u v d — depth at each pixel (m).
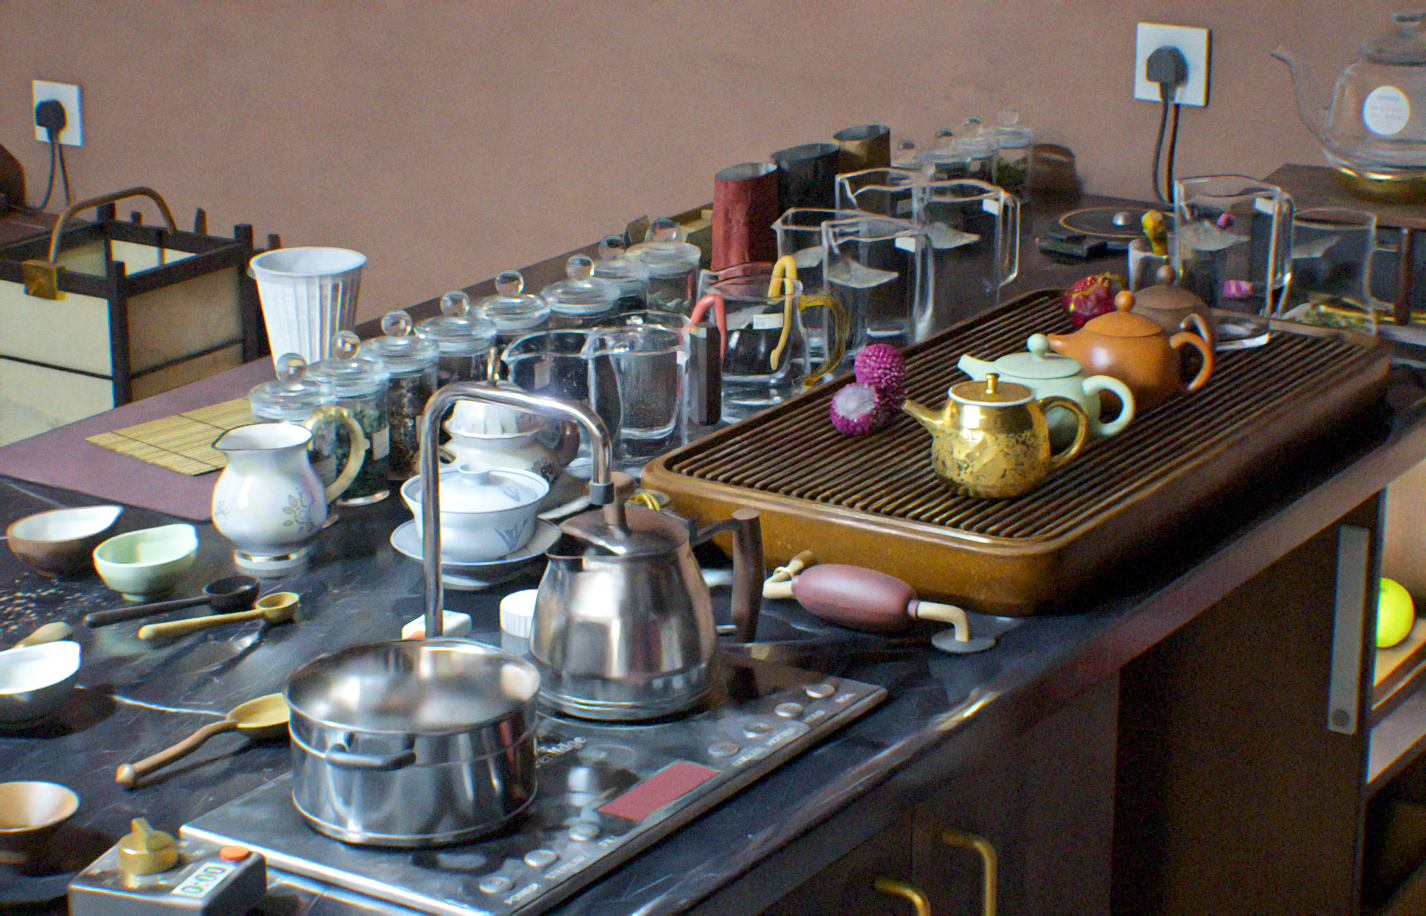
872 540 2.387
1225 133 3.595
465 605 2.378
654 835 1.966
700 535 2.194
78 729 2.147
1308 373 2.794
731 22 3.916
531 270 3.354
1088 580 2.391
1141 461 2.535
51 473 2.674
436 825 1.929
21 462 2.703
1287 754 3.033
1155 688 3.093
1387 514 3.518
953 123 3.782
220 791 2.047
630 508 2.171
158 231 4.420
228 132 4.407
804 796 2.039
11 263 4.236
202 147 4.441
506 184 4.167
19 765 2.088
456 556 2.410
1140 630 2.379
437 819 1.928
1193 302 2.733
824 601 2.319
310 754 1.941
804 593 2.331
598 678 2.117
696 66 3.960
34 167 4.628
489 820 1.946
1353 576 2.936
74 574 2.444
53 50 4.549
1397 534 3.518
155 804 2.027
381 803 1.923
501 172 4.167
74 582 2.426
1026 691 2.229
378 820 1.927
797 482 2.483
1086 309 2.878
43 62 4.565
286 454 2.430
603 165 4.075
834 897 2.103
